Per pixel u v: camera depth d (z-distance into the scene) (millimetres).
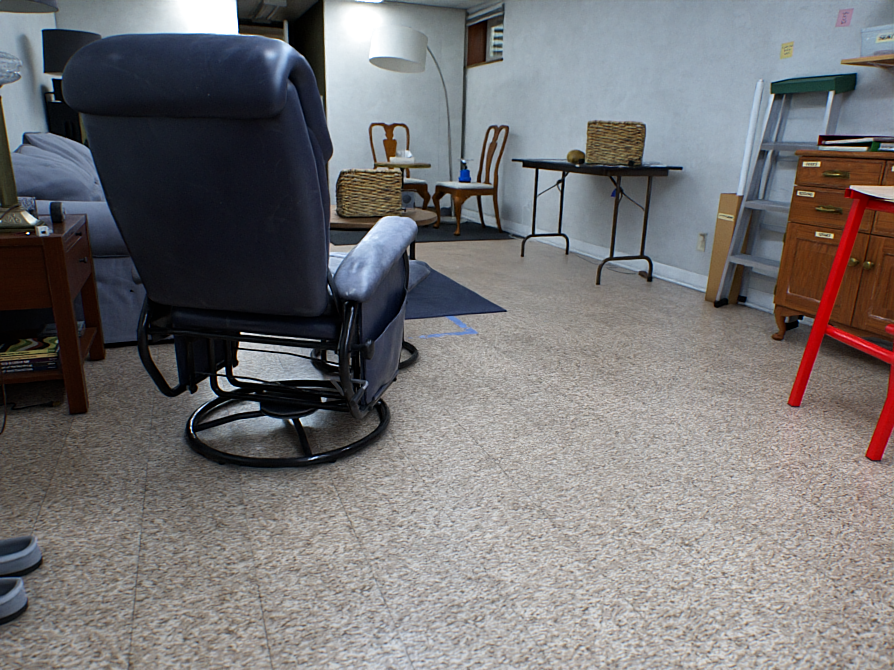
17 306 1924
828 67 3148
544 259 4965
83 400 2060
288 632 1194
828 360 2801
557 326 3196
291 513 1566
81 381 2043
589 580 1358
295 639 1178
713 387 2453
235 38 1309
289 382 2315
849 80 3003
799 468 1855
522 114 5981
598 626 1230
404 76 6774
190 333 1791
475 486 1711
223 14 6006
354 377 1822
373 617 1237
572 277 4344
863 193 2080
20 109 4038
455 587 1325
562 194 5021
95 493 1628
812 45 3216
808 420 2182
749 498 1690
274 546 1440
